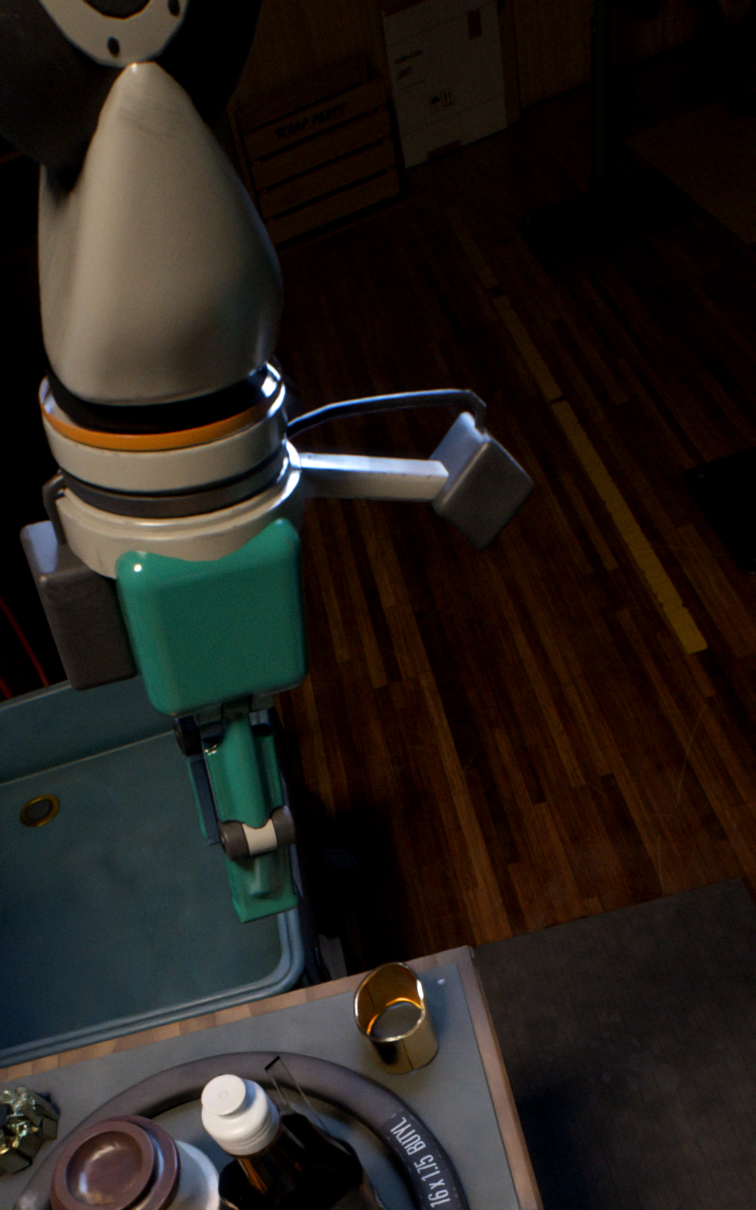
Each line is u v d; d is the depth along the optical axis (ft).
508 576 7.576
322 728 7.256
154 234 0.592
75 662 0.875
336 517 8.666
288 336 10.797
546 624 7.167
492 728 6.765
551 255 10.050
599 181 9.821
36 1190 2.229
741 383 8.036
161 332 0.638
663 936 5.512
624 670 6.703
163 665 0.841
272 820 1.044
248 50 0.579
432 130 12.057
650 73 11.775
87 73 0.535
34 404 11.740
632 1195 4.802
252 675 0.880
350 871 6.181
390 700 7.208
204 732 1.142
